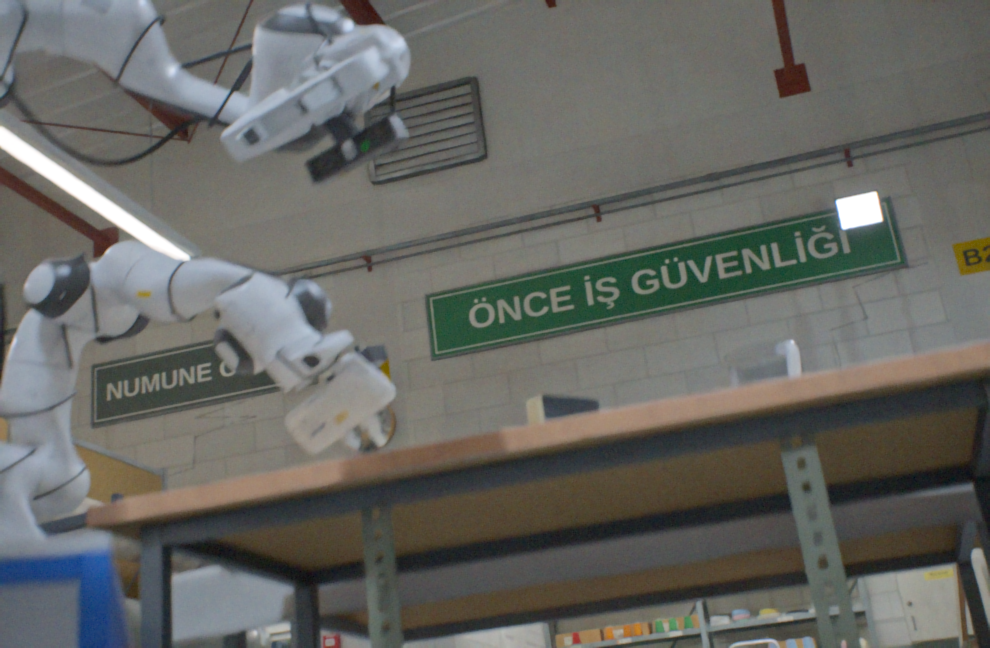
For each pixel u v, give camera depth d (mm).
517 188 7939
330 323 8006
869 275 7125
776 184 7463
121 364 8320
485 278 7802
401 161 8228
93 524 1693
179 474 7953
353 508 1632
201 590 2272
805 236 7282
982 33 7412
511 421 7441
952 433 1704
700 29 7951
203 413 8050
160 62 1576
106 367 8345
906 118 7364
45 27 1531
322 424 1881
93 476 5657
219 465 7894
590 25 8190
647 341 7366
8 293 8794
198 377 8121
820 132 7486
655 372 7290
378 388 1800
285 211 8383
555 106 8064
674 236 7537
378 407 1803
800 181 7426
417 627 2968
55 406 2144
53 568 1185
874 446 1729
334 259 8047
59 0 1520
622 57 8044
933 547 2648
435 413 7596
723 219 7484
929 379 1457
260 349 1840
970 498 1963
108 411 8227
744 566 2638
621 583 2682
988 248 6984
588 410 2055
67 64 8051
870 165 7337
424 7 8255
